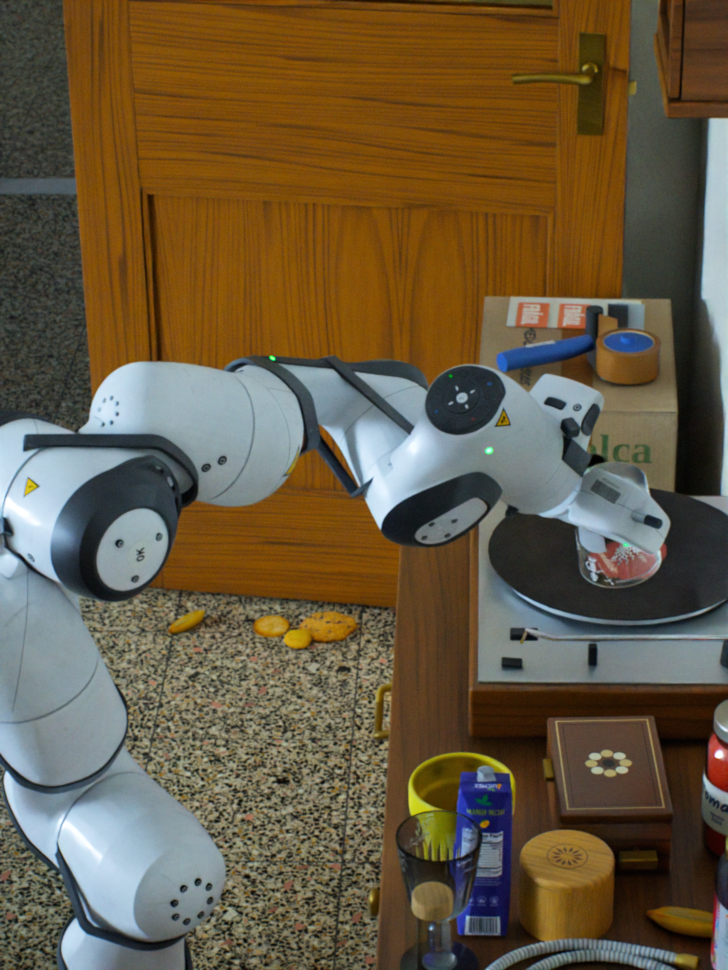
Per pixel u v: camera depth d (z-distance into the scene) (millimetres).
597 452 3874
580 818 2514
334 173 4240
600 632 2791
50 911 3887
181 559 4649
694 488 4405
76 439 2059
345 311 4365
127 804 2192
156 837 2159
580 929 2445
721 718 2513
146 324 4437
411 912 2501
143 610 4640
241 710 4351
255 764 4212
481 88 4123
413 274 4309
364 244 4300
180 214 4338
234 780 4174
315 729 4297
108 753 2145
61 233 6150
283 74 4175
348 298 4353
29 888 3937
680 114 3312
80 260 6008
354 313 4364
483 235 4252
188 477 2106
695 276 4406
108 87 4243
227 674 4449
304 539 4581
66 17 4199
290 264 4343
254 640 4543
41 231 6163
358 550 4571
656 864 2508
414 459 2291
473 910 2447
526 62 4089
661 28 3453
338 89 4169
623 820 2516
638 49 4251
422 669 2879
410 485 2295
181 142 4265
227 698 4384
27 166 6530
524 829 2615
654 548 2422
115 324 4448
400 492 2299
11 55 7269
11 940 3828
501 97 4124
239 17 4143
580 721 2652
